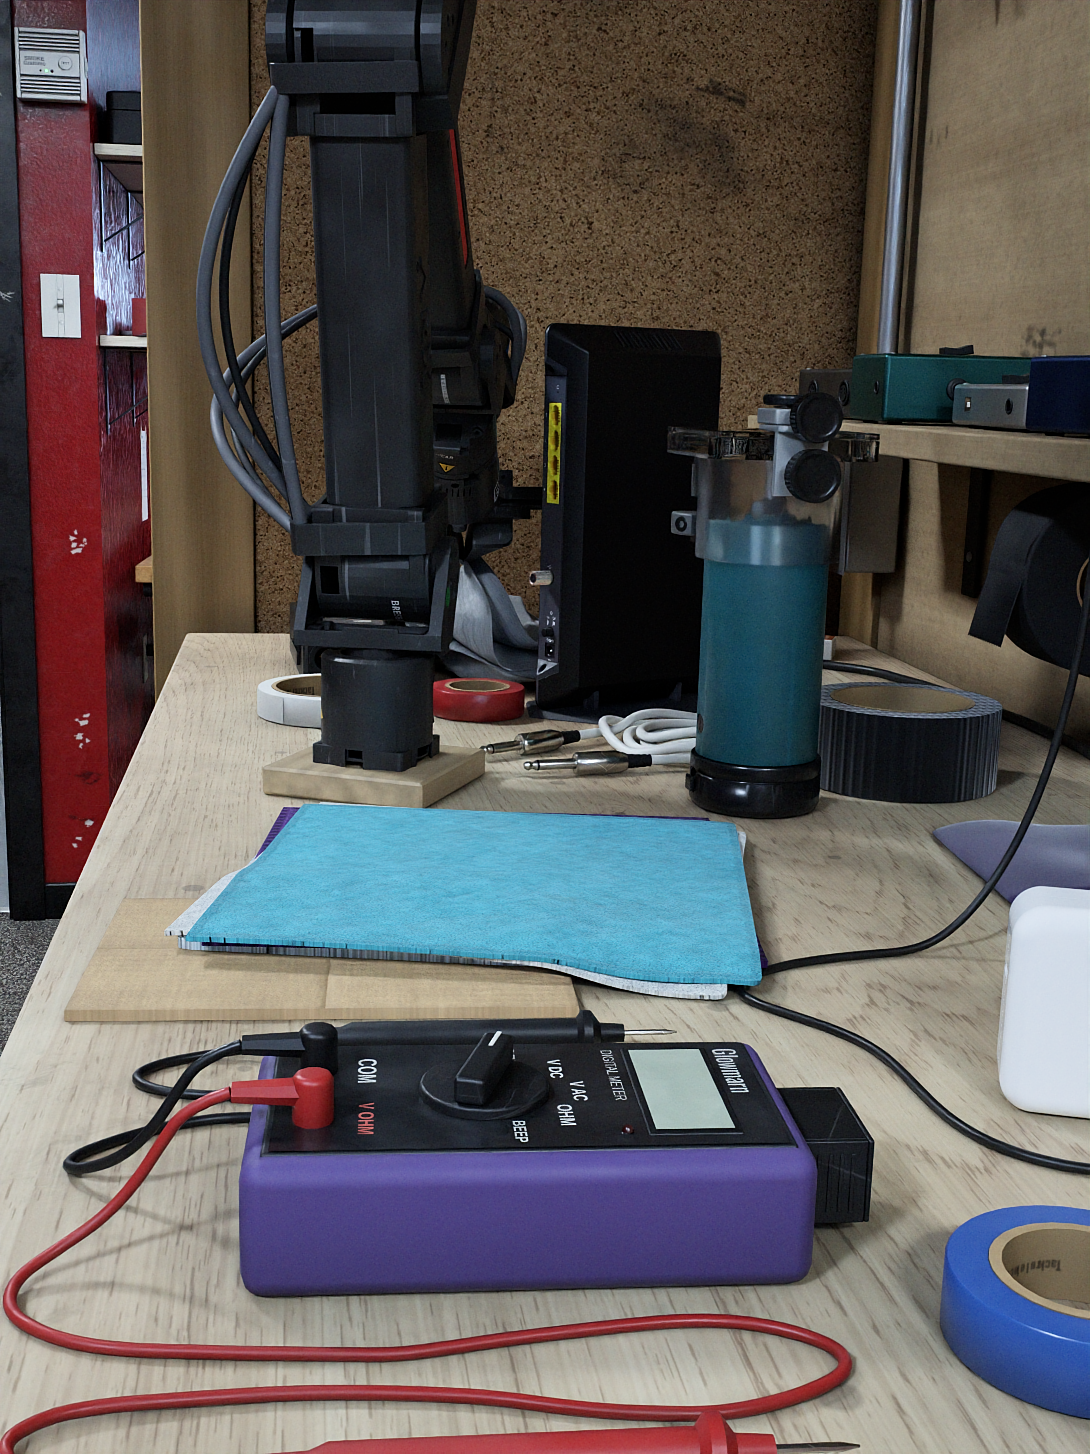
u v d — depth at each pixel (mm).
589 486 1074
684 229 1465
